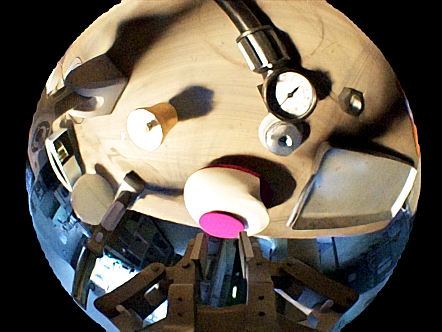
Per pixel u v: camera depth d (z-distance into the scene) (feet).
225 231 0.567
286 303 2.526
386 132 0.360
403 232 2.879
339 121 0.440
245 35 0.260
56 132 0.634
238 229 0.557
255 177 0.568
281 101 0.324
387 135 0.364
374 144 0.428
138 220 6.079
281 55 0.286
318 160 0.493
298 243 4.026
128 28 0.302
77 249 12.329
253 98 0.479
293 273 0.194
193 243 0.347
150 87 0.503
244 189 0.527
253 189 0.534
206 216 0.546
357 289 6.081
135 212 5.891
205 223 0.569
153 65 0.439
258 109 0.501
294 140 0.466
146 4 0.213
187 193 0.612
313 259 3.474
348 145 0.458
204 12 0.283
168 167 0.771
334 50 0.271
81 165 1.032
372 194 0.589
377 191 0.564
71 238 11.978
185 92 0.505
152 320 8.335
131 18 0.260
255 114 0.516
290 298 0.185
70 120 0.682
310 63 0.344
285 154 0.507
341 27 0.169
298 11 0.208
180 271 0.224
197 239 0.345
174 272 0.237
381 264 3.832
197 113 0.554
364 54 0.200
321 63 0.329
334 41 0.243
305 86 0.283
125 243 5.025
